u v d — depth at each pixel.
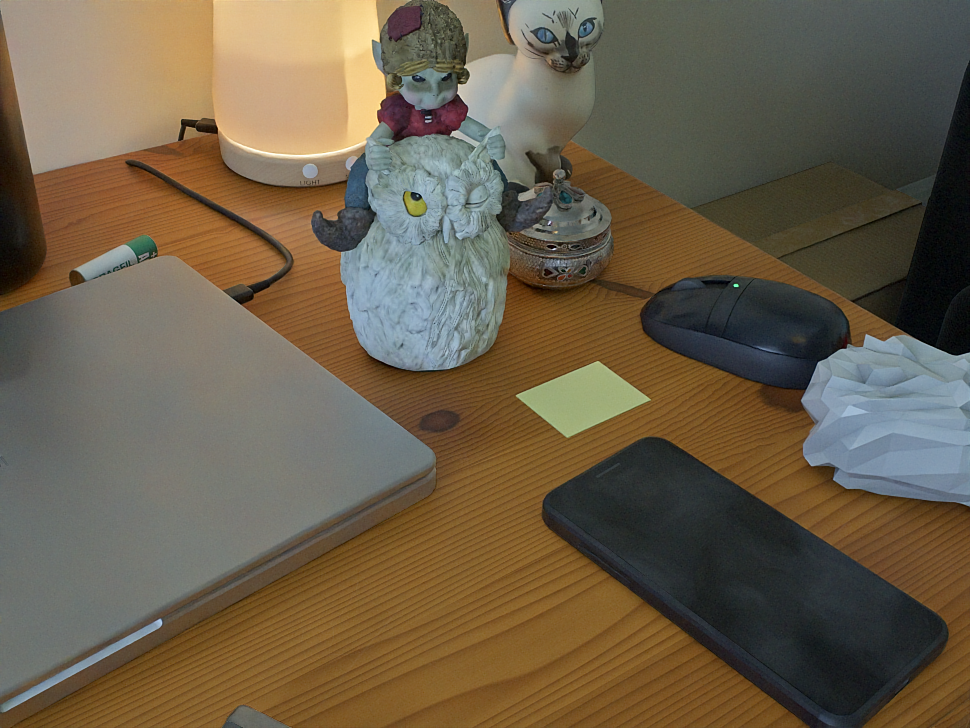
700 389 0.572
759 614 0.439
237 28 0.677
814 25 1.728
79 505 0.461
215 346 0.553
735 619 0.437
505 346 0.595
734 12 1.614
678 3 1.543
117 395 0.519
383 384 0.565
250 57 0.681
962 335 1.124
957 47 1.975
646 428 0.545
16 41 0.708
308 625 0.440
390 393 0.560
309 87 0.687
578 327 0.612
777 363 0.568
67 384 0.524
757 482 0.517
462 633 0.440
